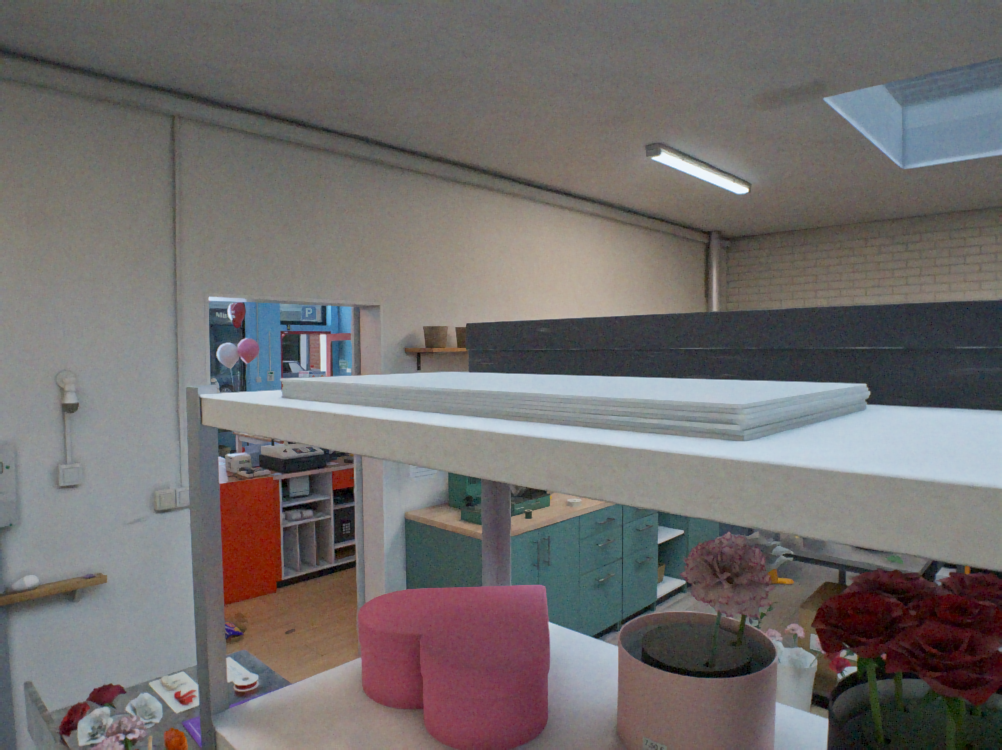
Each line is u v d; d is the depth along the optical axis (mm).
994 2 2059
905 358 526
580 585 3888
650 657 688
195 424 714
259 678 1858
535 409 440
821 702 3311
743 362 623
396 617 811
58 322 2535
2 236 2389
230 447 10115
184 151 2872
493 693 678
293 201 3267
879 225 5776
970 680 430
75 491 2589
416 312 3854
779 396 387
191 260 2910
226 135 3008
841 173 4233
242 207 3076
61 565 2553
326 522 5378
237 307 8393
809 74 2683
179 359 2867
